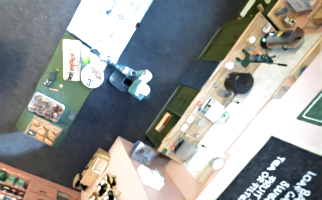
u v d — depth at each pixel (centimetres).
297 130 126.1
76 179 390.3
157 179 257.1
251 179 134.4
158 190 258.9
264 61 251.2
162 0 319.6
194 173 301.8
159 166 367.6
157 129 373.2
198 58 366.1
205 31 351.7
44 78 242.2
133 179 266.5
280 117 139.2
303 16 272.3
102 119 373.3
